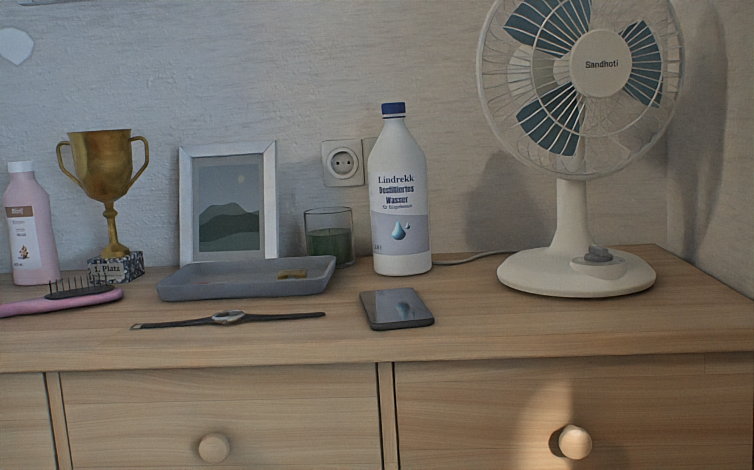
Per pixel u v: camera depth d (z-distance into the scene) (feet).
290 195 3.904
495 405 2.431
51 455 2.634
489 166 3.771
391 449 2.503
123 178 3.537
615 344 2.289
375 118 3.788
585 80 2.617
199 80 3.847
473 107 3.728
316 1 3.716
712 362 2.333
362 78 3.759
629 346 2.285
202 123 3.885
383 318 2.515
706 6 3.050
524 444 2.444
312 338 2.432
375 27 3.709
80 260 4.090
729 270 2.943
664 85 3.616
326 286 3.198
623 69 2.639
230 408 2.531
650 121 3.652
